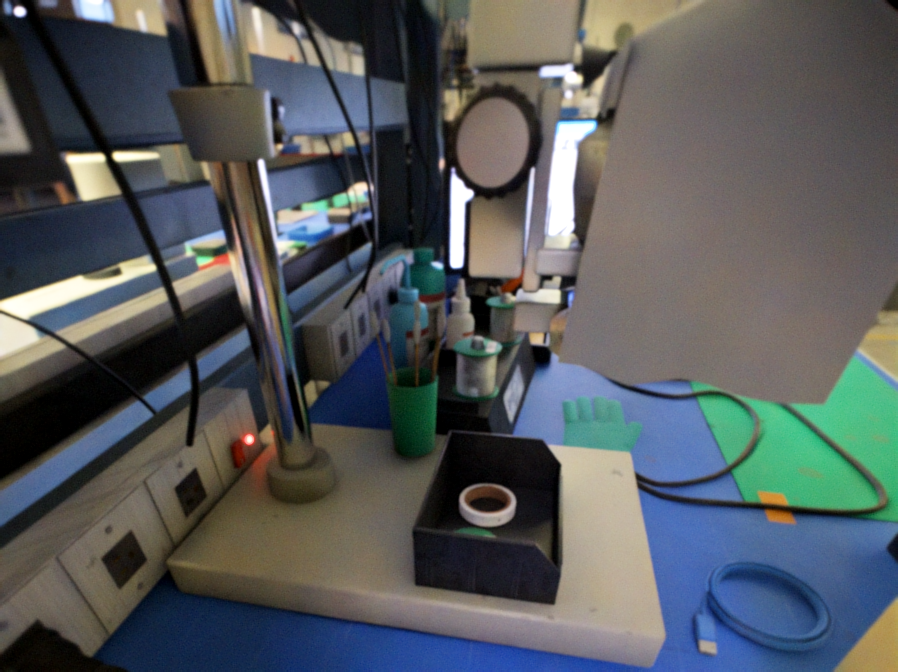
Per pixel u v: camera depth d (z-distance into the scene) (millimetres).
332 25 1051
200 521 480
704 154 241
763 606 433
